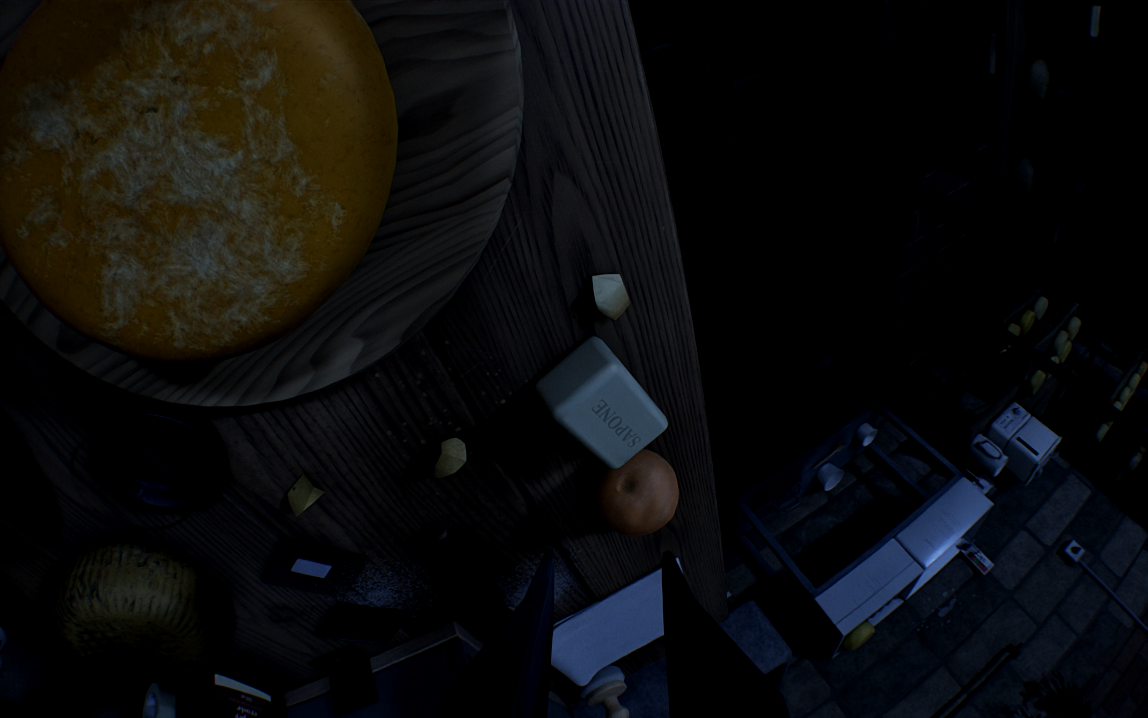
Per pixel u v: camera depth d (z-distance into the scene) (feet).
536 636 0.470
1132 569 4.459
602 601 1.811
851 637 5.138
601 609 1.834
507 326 1.030
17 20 0.343
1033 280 7.832
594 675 2.202
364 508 1.132
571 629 1.809
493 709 0.377
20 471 0.695
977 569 5.525
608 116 0.872
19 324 0.589
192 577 0.931
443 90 0.671
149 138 0.376
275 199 0.467
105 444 0.713
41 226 0.354
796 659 5.603
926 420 7.427
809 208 5.099
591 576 1.700
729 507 7.472
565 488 1.377
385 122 0.502
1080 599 4.598
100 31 0.299
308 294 0.542
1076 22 2.600
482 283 0.956
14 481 0.695
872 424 6.967
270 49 0.387
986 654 4.723
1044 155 2.908
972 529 5.666
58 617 0.702
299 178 0.467
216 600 0.995
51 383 0.665
